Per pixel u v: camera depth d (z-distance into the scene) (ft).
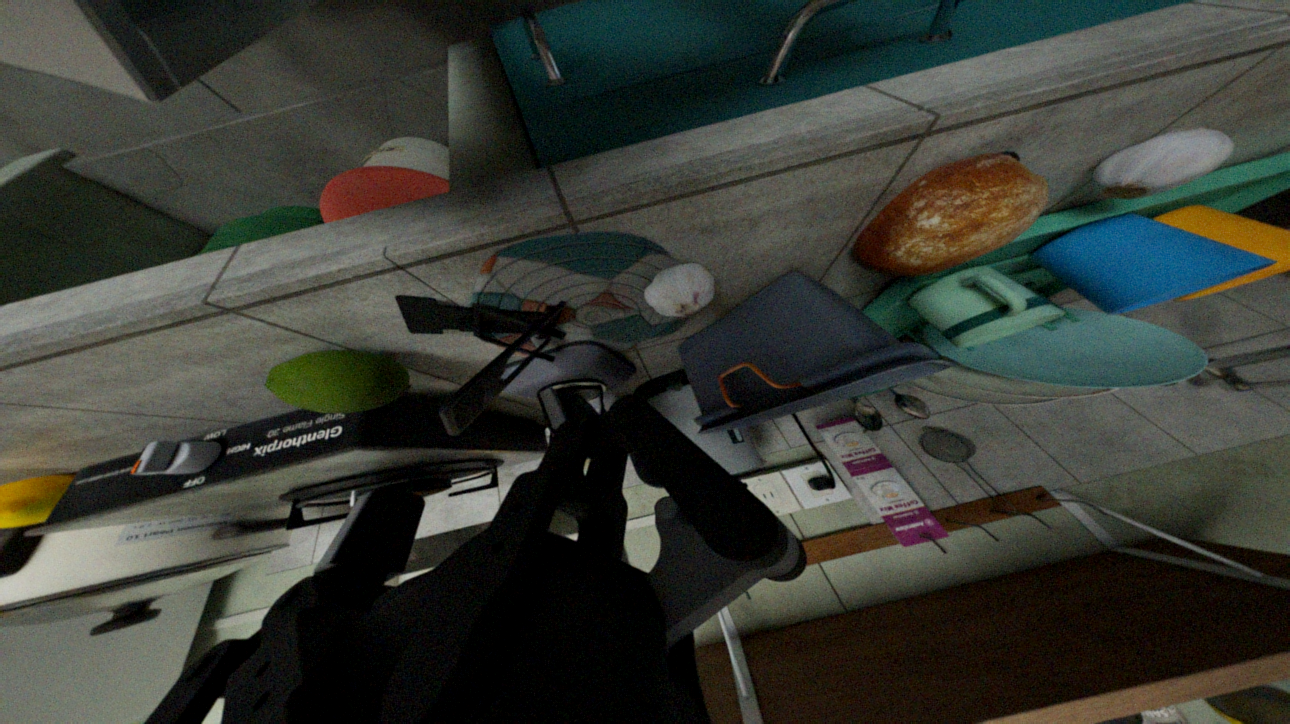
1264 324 1.845
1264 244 0.833
